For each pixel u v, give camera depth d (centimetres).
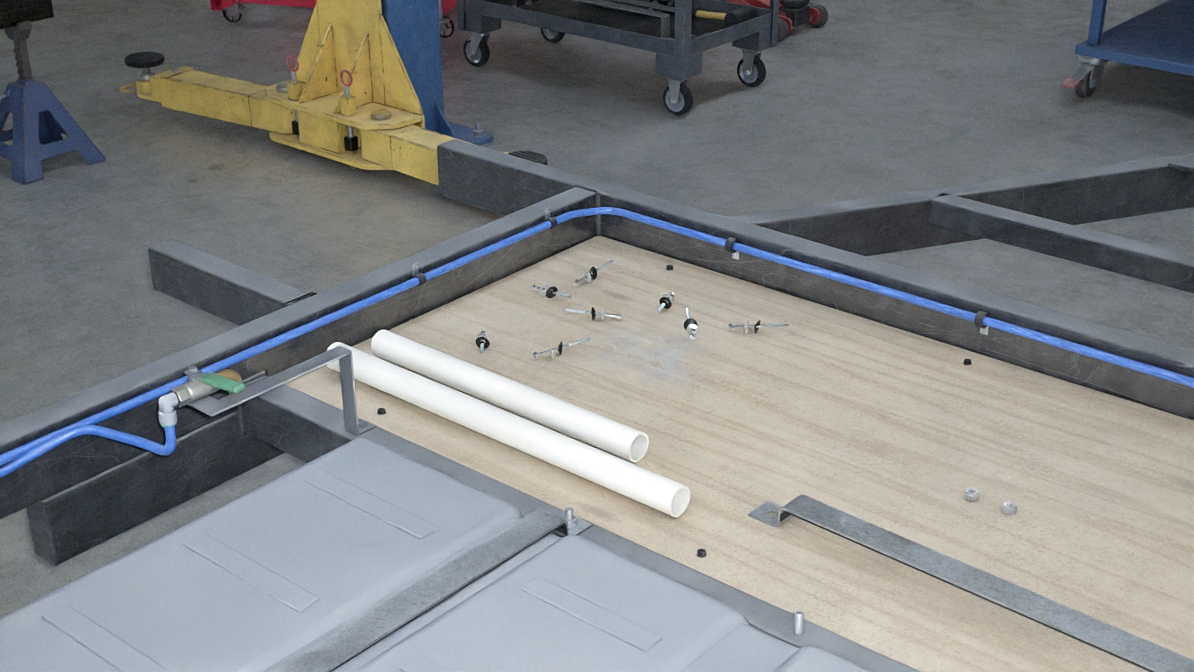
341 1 438.6
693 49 471.8
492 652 157.7
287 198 421.1
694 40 471.0
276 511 181.7
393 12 432.8
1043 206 301.7
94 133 471.3
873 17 589.4
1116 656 160.0
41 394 320.6
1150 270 268.4
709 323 238.4
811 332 235.4
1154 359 211.5
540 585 167.8
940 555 175.9
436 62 451.0
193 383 186.1
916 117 480.8
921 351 229.4
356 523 179.3
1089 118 478.9
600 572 170.2
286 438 213.7
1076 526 187.1
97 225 404.2
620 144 459.5
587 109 489.8
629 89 508.6
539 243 259.7
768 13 502.9
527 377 222.7
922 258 381.8
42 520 200.1
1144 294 362.0
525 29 576.6
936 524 187.7
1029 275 372.2
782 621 167.8
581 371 224.3
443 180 292.6
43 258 384.8
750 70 506.7
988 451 203.2
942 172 436.5
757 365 225.7
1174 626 169.3
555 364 226.3
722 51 548.5
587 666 155.6
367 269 377.6
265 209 413.8
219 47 556.8
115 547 269.9
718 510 190.7
